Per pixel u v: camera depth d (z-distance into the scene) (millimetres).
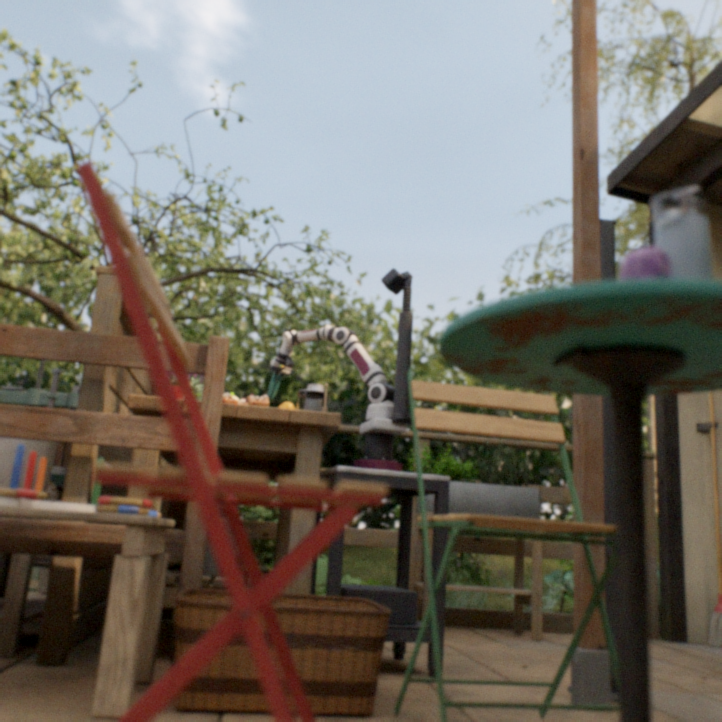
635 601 1059
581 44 2478
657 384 1328
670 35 13715
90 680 1919
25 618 2233
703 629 3893
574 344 1115
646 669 1038
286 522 3533
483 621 3856
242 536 1234
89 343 2212
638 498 1094
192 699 1647
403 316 2609
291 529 2346
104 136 7804
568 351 1155
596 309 952
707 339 1046
